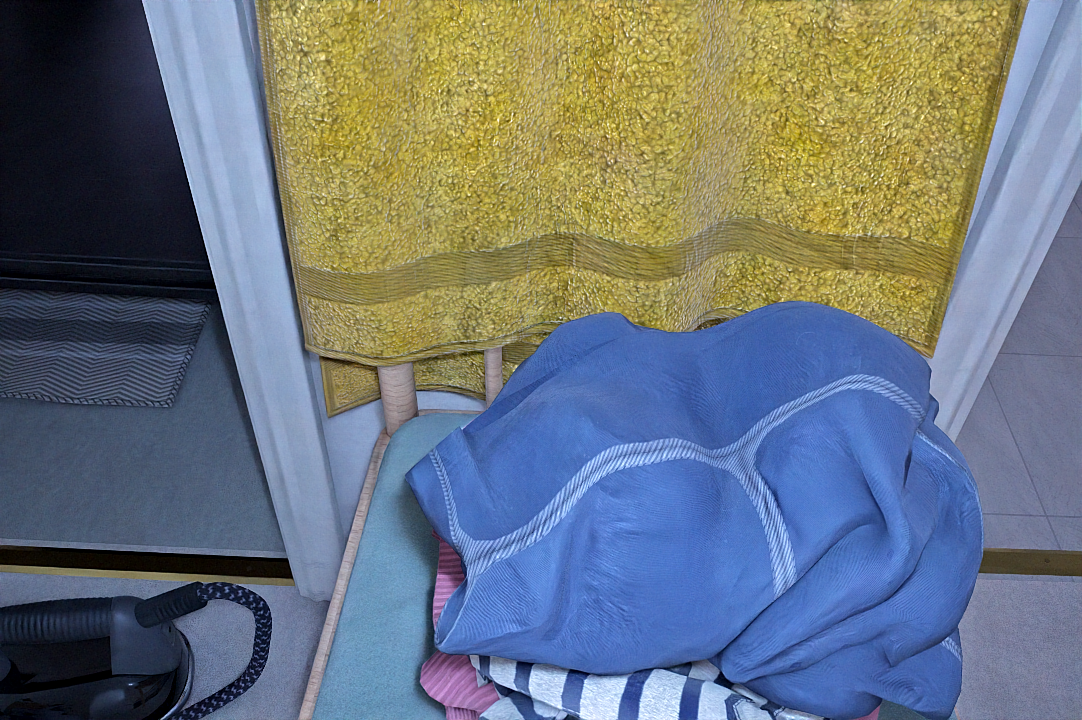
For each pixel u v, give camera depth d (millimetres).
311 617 1101
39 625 920
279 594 1121
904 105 582
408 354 686
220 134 692
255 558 1154
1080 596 1150
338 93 561
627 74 581
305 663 1060
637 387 409
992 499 1253
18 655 989
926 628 363
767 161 633
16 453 1258
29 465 1245
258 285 789
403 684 568
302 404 881
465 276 666
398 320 666
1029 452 1313
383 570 624
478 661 407
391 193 614
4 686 964
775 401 405
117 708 968
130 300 1473
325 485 963
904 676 374
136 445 1275
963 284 763
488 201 635
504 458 382
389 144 595
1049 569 1173
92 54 1552
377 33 549
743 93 607
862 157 603
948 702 374
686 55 565
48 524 1180
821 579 363
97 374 1356
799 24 575
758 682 388
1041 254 750
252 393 884
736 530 377
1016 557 1184
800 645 370
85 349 1393
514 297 681
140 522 1187
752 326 430
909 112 584
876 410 383
